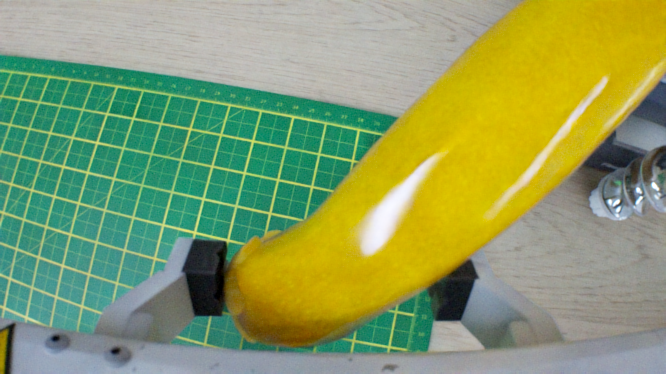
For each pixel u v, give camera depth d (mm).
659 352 78
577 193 321
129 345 80
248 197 311
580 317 298
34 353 73
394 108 333
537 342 93
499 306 107
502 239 311
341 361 80
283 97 329
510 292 109
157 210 307
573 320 297
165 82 331
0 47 344
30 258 295
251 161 317
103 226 303
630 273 306
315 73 339
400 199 93
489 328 112
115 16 351
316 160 318
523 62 84
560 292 302
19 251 295
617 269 307
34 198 306
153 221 305
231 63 340
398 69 342
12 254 295
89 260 296
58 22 350
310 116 326
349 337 289
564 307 299
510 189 88
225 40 345
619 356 78
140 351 78
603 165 306
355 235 97
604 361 77
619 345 81
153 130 321
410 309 295
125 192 309
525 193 88
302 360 80
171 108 326
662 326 295
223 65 339
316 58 342
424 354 83
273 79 337
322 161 318
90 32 347
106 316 94
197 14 351
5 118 322
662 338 82
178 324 114
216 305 119
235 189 312
